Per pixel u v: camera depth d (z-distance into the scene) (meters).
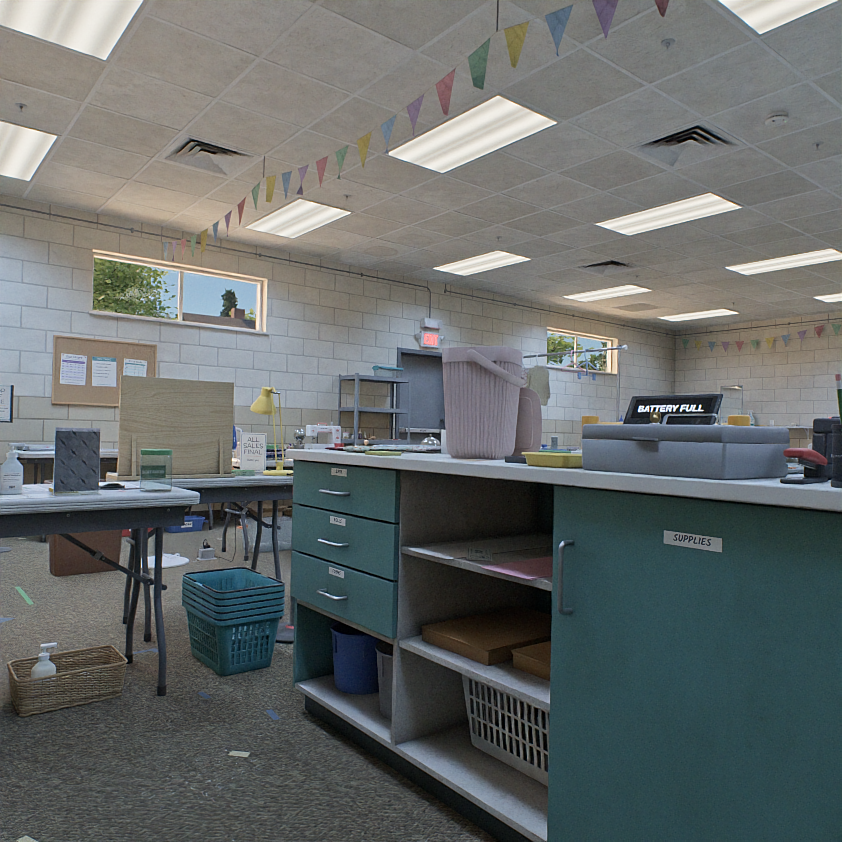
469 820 1.723
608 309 10.848
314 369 7.996
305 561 2.275
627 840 1.288
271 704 2.422
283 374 7.745
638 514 1.287
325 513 2.182
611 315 11.361
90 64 3.825
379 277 8.544
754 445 1.230
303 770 1.959
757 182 5.346
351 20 3.355
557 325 10.697
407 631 1.919
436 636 1.850
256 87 4.039
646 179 5.340
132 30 3.482
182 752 2.050
